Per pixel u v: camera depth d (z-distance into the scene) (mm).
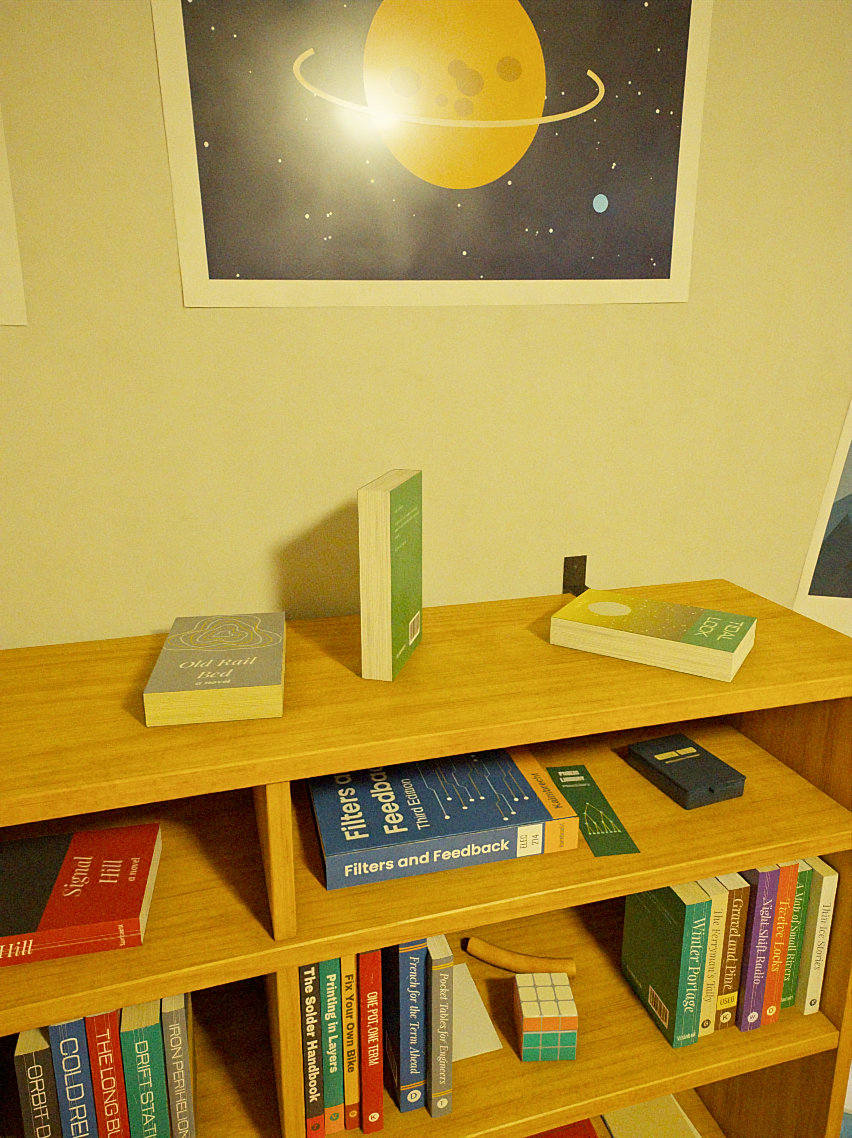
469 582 959
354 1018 740
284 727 649
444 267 849
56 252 746
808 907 880
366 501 690
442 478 913
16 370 762
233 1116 787
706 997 861
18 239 735
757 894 832
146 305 779
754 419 1012
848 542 1107
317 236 805
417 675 746
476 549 950
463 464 916
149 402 803
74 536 817
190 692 647
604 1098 807
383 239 824
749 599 957
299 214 795
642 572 1026
